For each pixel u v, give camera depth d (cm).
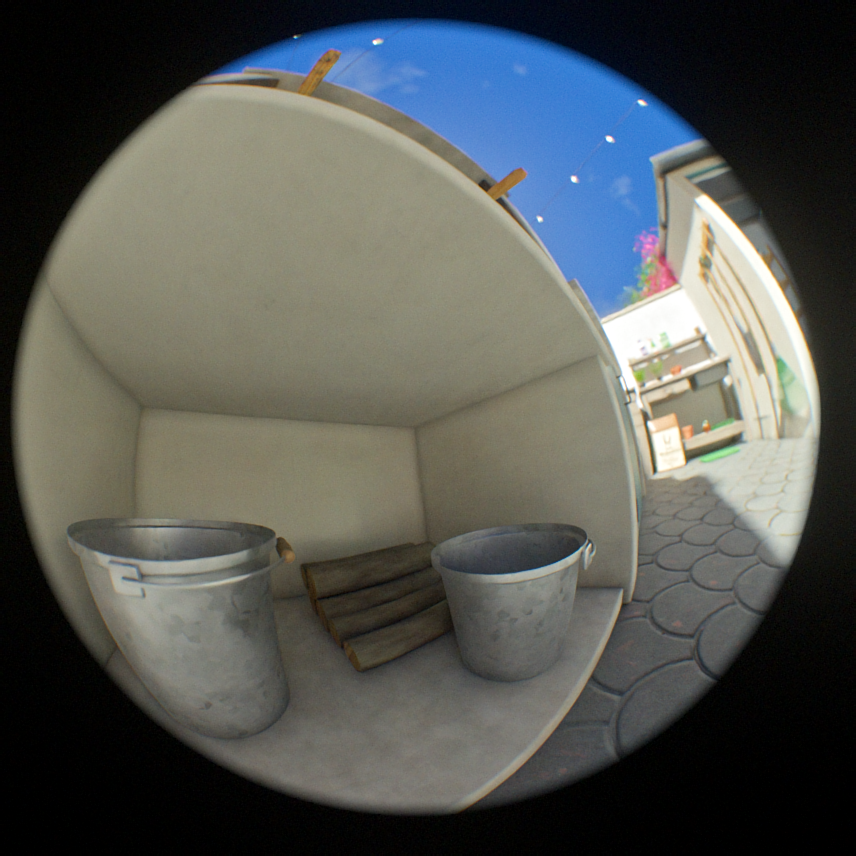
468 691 17.2
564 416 47.7
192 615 9.4
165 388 32.5
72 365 9.7
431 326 31.1
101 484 17.8
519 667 17.7
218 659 9.0
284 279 19.3
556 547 31.9
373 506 72.4
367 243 17.4
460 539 39.2
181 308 17.6
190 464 43.6
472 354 39.8
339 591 40.6
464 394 59.7
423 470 85.2
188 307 17.9
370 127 7.5
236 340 26.4
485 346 37.4
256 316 23.3
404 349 36.3
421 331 32.1
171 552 21.7
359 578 43.8
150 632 5.6
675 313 166.1
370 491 73.4
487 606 21.0
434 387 53.1
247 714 7.0
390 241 17.5
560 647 19.1
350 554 63.0
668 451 139.6
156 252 9.9
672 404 179.1
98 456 17.8
